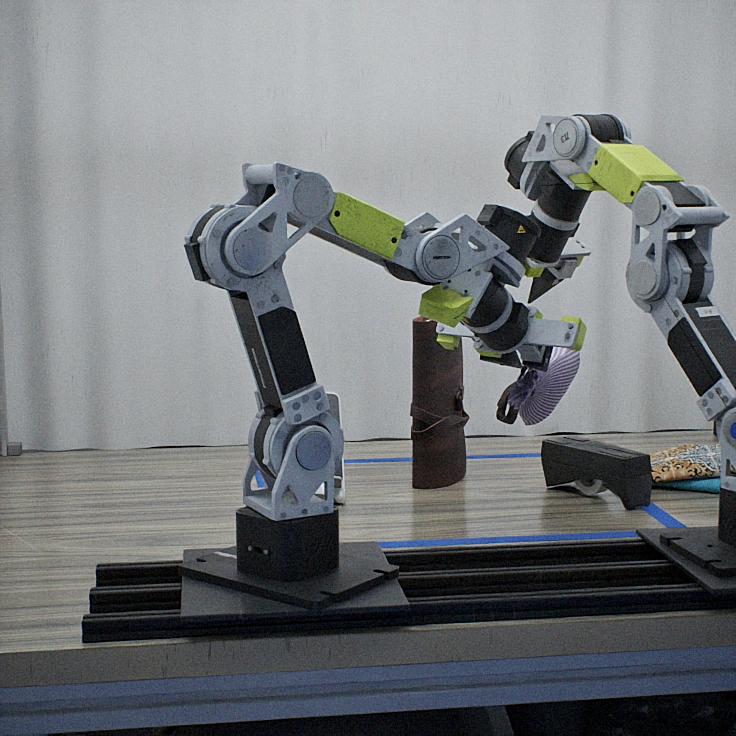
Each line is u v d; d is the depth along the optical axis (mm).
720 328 1302
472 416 1991
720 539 1273
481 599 1140
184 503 1572
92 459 1830
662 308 1315
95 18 1810
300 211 1108
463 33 1886
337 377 1949
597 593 1155
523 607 1146
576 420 2011
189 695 1120
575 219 1465
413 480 1644
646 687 1169
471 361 1975
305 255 1897
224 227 1088
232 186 1873
